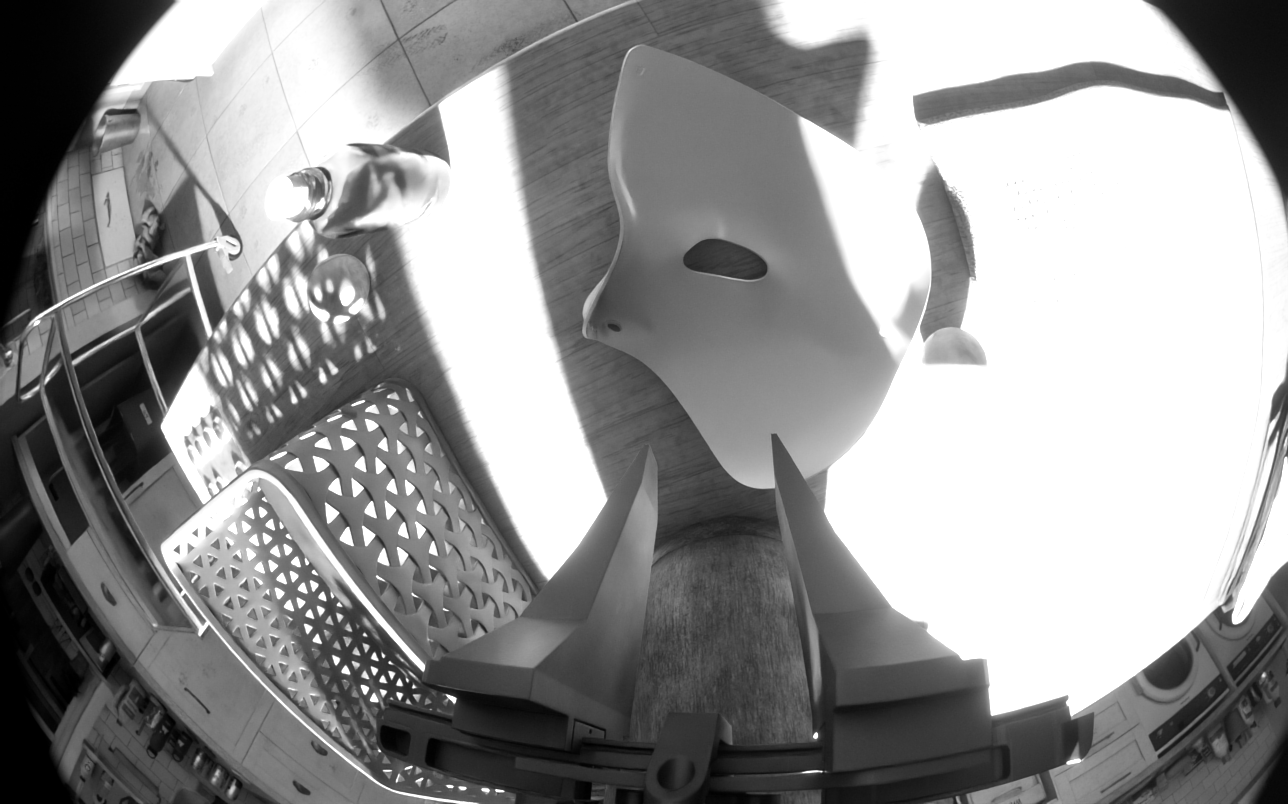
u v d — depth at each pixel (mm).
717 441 228
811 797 130
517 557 293
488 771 95
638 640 131
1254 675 637
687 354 222
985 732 59
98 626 715
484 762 97
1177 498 242
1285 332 130
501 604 259
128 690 799
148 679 807
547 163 182
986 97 142
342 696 295
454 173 183
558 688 87
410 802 1804
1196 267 148
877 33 136
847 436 201
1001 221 172
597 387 237
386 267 206
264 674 232
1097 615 310
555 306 217
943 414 232
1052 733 67
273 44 604
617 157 156
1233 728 705
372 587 168
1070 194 156
